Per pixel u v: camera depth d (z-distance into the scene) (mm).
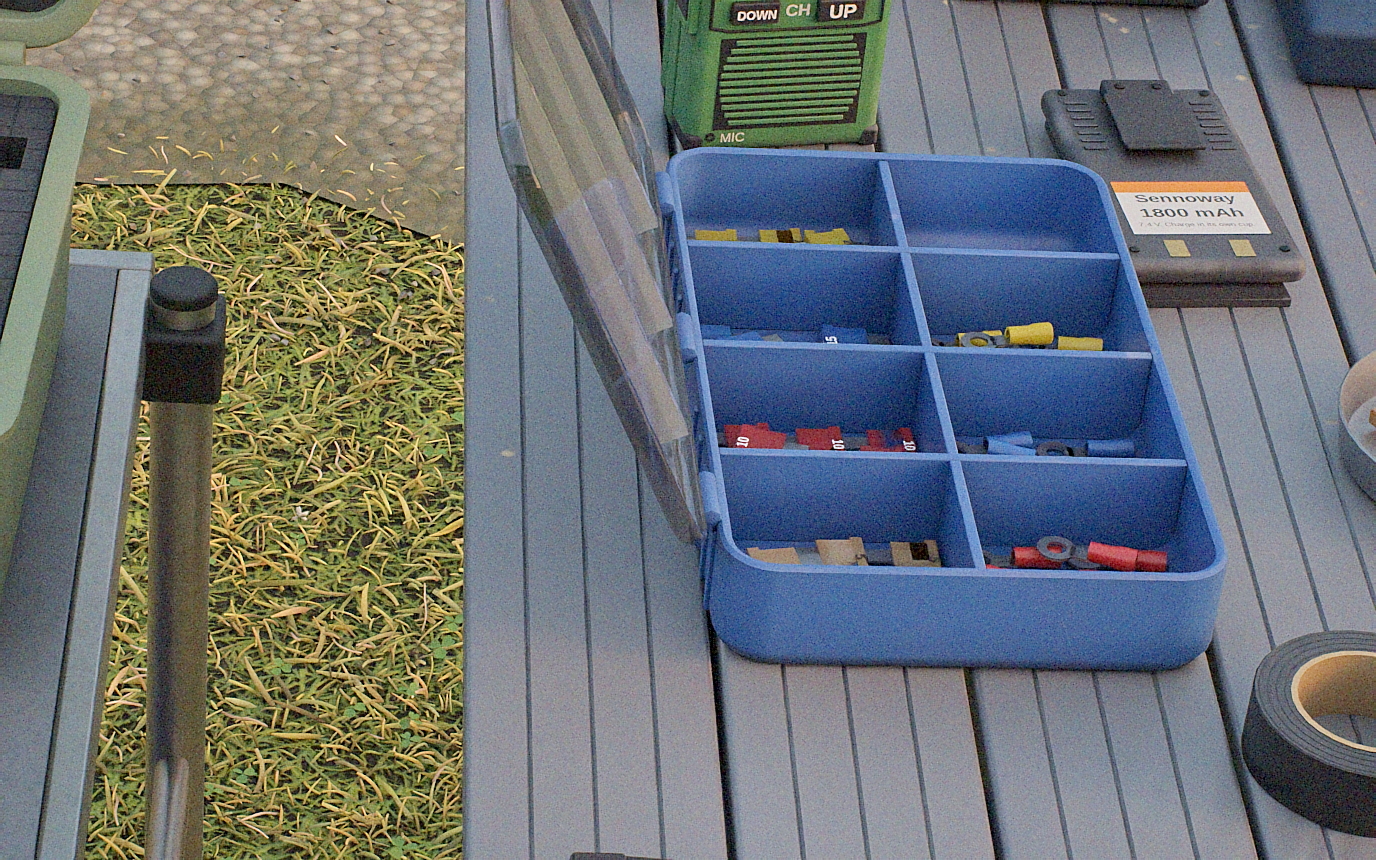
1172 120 1209
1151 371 1072
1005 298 1118
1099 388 1075
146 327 1321
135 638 2149
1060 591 983
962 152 1221
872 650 989
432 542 2247
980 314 1120
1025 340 1107
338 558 2227
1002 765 968
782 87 1198
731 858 944
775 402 1069
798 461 1018
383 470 2303
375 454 2316
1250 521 1066
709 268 1104
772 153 1145
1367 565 1053
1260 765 967
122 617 2155
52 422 1265
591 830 933
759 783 953
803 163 1148
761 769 958
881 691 988
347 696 2119
